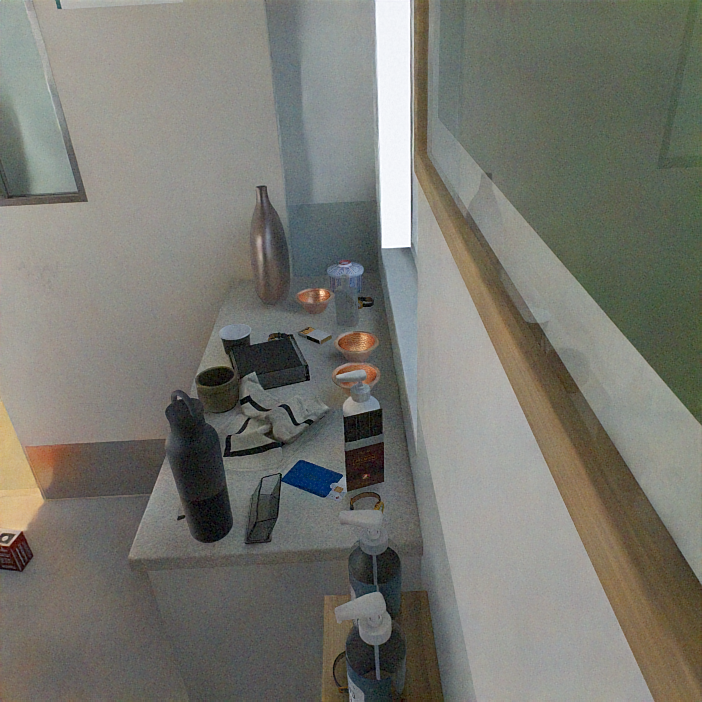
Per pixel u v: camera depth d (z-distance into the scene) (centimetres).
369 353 132.1
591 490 17.2
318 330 145.6
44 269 177.6
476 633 48.5
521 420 31.5
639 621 14.5
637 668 19.3
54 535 210.1
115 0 143.8
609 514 16.3
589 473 17.6
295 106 161.8
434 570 76.5
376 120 151.5
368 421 93.3
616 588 15.7
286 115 162.9
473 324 42.7
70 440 209.5
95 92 153.9
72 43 148.2
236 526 93.8
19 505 223.9
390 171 154.3
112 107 155.8
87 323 186.9
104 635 175.4
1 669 167.9
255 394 122.1
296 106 161.9
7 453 251.1
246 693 108.5
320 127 164.7
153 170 164.0
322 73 157.9
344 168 170.4
